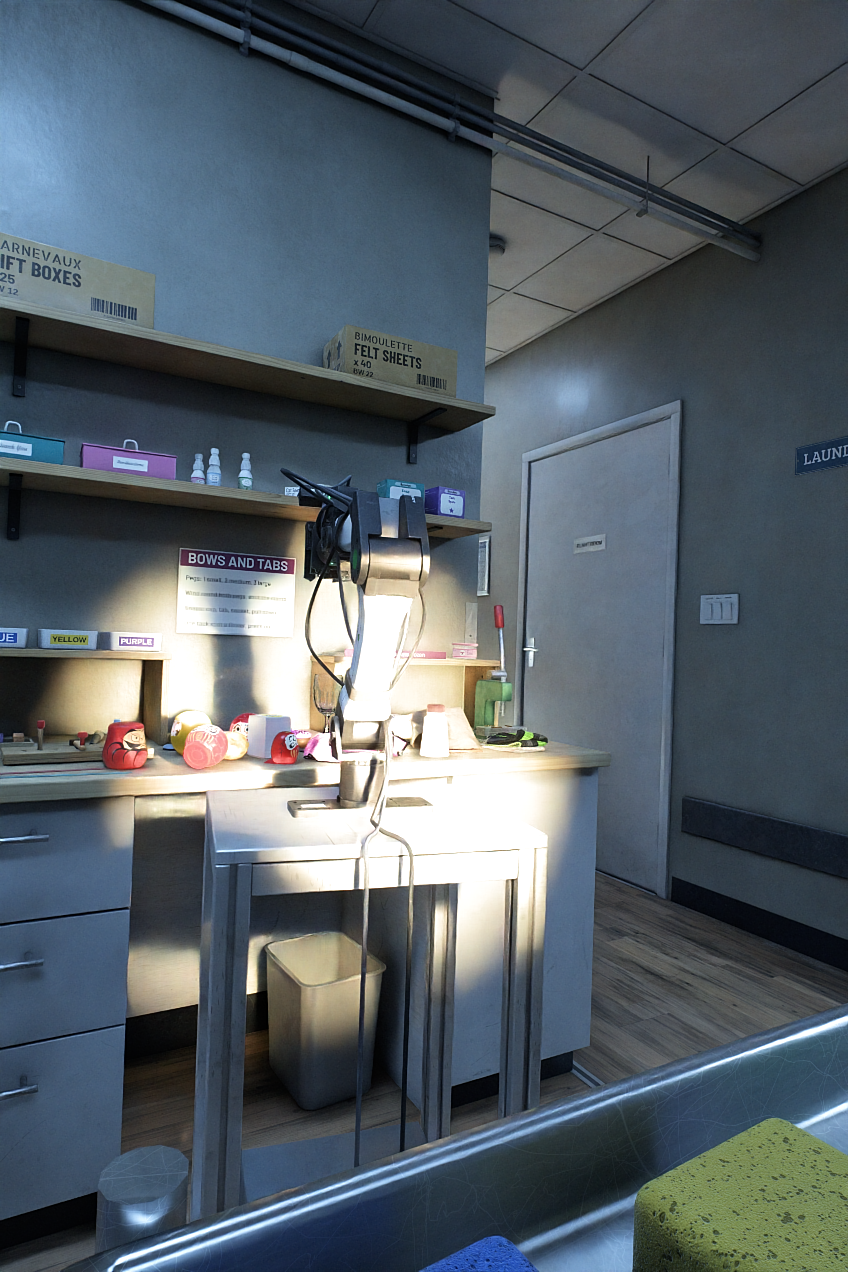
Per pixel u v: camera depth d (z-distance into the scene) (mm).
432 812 1069
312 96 2025
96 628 1771
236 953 845
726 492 2955
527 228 3025
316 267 2033
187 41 1865
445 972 1260
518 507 4158
